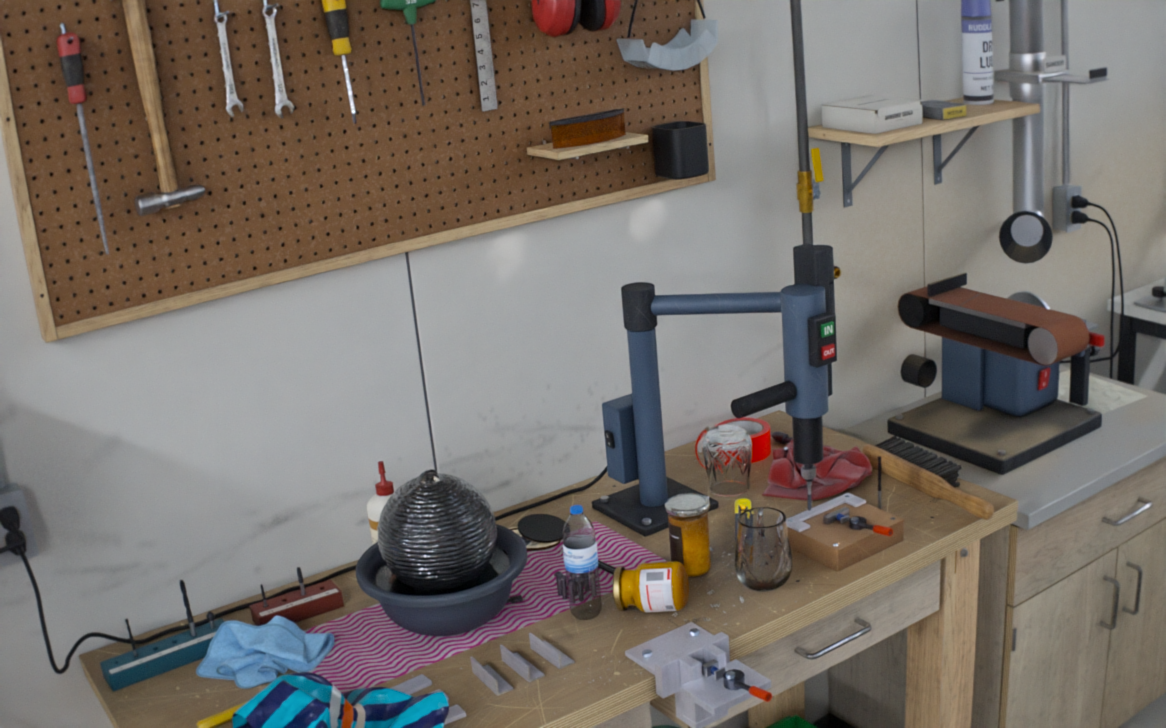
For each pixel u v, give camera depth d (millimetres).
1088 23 2975
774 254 2570
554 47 2158
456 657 1869
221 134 1881
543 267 2279
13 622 1890
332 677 1840
